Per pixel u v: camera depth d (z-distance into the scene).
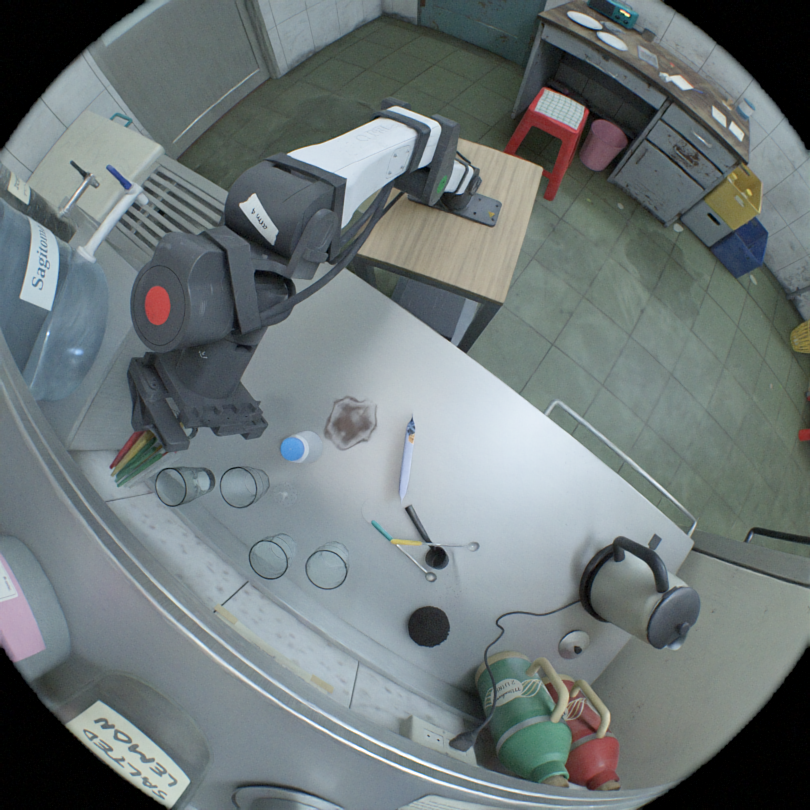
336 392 0.711
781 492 1.523
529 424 0.706
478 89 1.761
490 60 1.797
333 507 0.689
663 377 1.589
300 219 0.228
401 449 0.700
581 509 0.689
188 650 0.153
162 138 1.504
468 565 0.678
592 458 0.699
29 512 0.159
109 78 0.873
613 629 0.660
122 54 0.836
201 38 1.152
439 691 0.606
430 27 1.818
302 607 0.616
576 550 0.680
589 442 1.558
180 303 0.188
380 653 0.629
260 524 0.684
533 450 0.701
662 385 1.585
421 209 0.753
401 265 0.739
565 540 0.682
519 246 0.745
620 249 1.654
